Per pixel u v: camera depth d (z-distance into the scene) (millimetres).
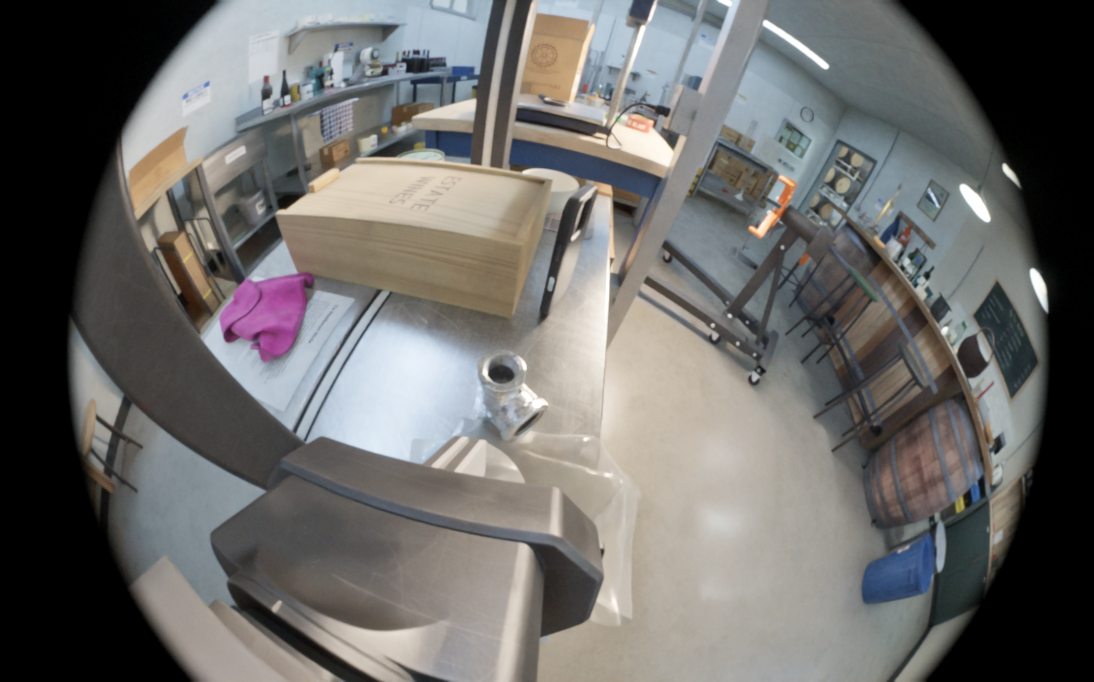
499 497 78
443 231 269
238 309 258
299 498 56
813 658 520
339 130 1265
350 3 835
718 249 2418
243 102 688
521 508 74
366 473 74
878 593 589
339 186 313
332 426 231
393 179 339
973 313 961
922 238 1765
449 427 262
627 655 630
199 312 833
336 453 79
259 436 129
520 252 280
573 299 399
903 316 1132
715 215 3049
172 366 57
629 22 418
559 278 322
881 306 1351
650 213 731
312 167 1536
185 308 803
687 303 1522
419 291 338
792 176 4406
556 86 844
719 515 989
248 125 795
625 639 668
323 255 302
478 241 275
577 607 68
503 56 378
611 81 3913
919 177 1518
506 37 343
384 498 66
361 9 1004
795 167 4227
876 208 2630
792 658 552
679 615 732
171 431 54
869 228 1510
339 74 1278
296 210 266
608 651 637
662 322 1589
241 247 1296
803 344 1871
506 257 287
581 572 65
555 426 286
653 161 661
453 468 110
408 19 1640
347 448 84
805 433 1335
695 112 472
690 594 784
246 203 1011
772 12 1292
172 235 485
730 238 2703
